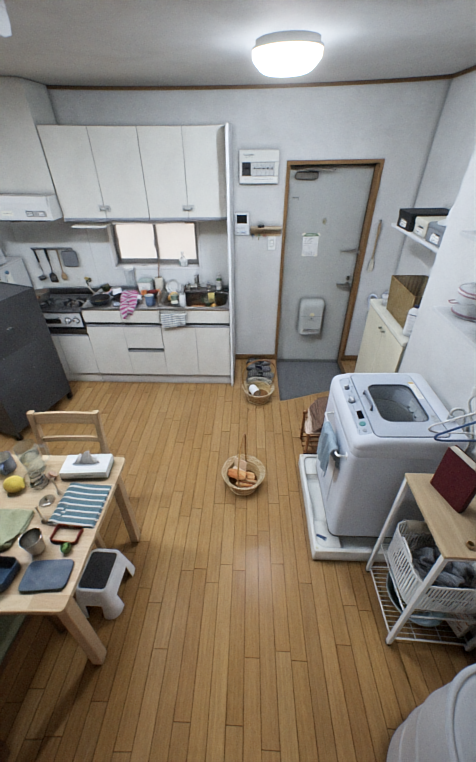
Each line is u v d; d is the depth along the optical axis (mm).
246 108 2549
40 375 2829
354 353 3744
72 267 3313
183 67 1903
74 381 3518
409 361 2264
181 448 2728
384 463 1618
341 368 3752
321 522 2096
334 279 3393
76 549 1359
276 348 3736
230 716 1467
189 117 2595
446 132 2445
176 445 2756
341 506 1841
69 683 1566
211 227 3043
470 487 1218
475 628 1619
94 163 2500
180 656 1628
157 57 1690
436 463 1602
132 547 2062
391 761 1286
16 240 3191
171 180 2538
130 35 1365
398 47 1631
